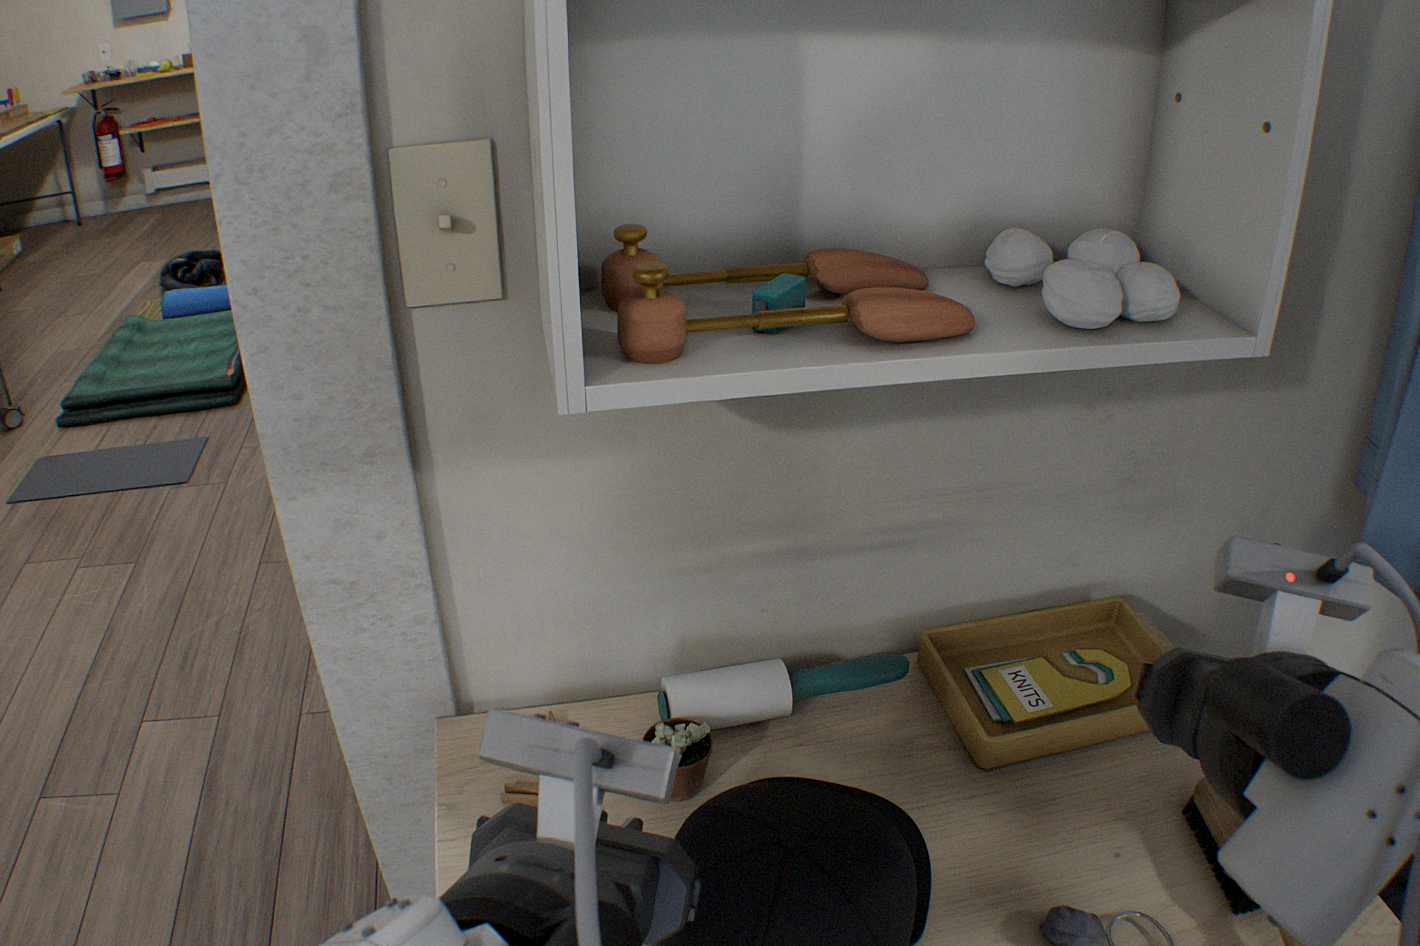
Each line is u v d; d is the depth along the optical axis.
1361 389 0.920
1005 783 0.773
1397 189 0.809
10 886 1.478
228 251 0.620
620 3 0.609
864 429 0.814
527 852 0.428
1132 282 0.643
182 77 5.451
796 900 0.549
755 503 0.827
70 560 2.375
